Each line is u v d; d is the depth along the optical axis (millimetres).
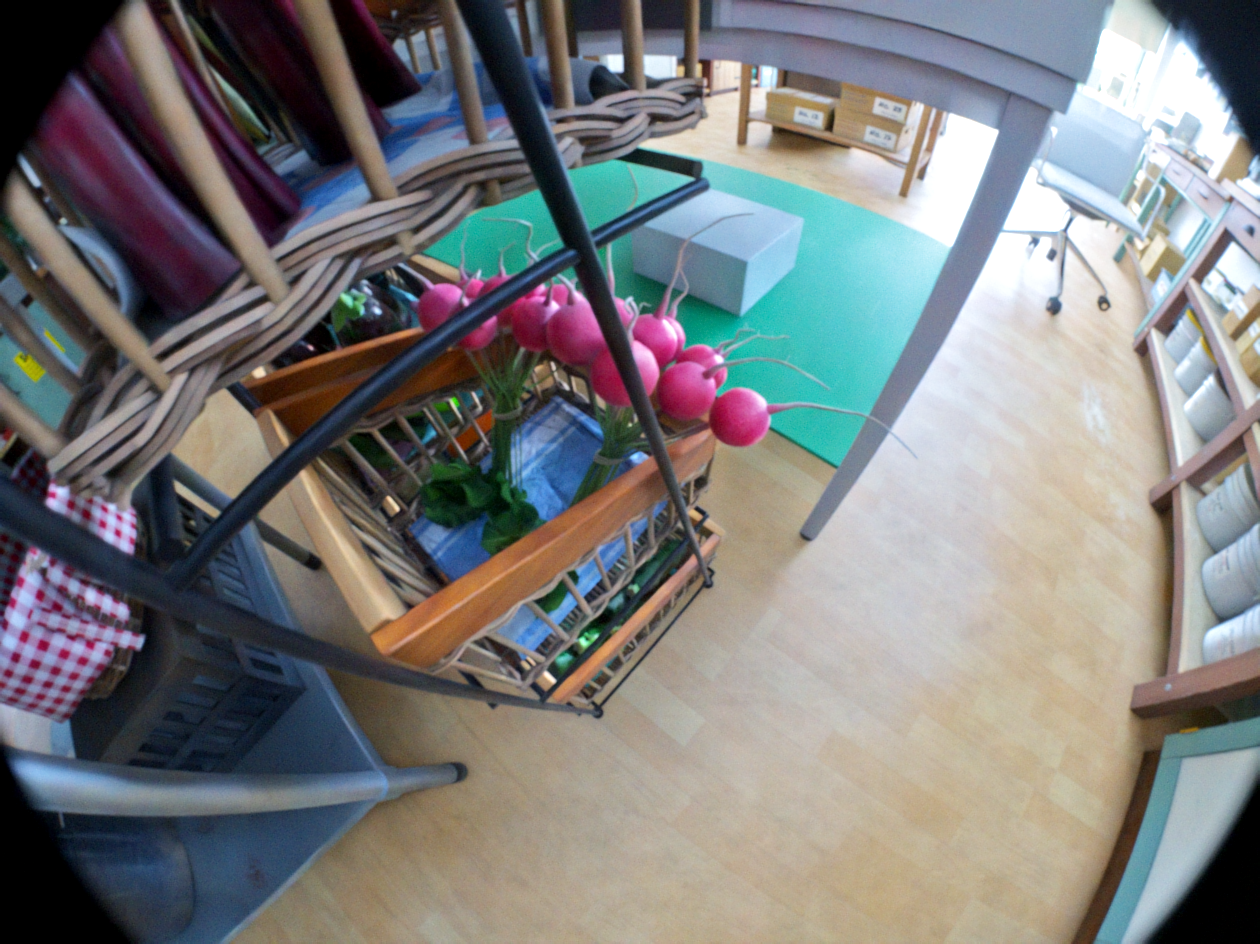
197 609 74
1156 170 1478
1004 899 437
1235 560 463
